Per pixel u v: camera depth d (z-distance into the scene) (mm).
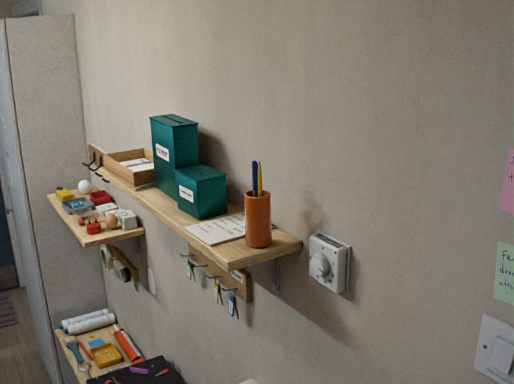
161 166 1268
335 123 854
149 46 1459
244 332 1283
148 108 1549
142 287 1943
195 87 1260
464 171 656
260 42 991
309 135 919
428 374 773
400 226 772
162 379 1713
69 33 2106
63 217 1915
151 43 1443
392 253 797
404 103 721
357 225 855
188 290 1547
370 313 866
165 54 1375
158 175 1299
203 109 1245
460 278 691
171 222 1110
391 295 815
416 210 739
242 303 1262
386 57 732
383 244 810
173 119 1240
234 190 1189
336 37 811
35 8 2738
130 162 1531
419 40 675
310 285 1002
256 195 961
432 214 715
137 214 1824
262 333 1204
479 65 606
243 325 1280
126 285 2133
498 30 573
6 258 3933
